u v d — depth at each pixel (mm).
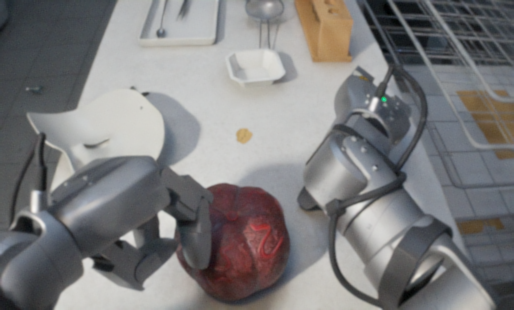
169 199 313
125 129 568
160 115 542
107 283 429
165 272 440
